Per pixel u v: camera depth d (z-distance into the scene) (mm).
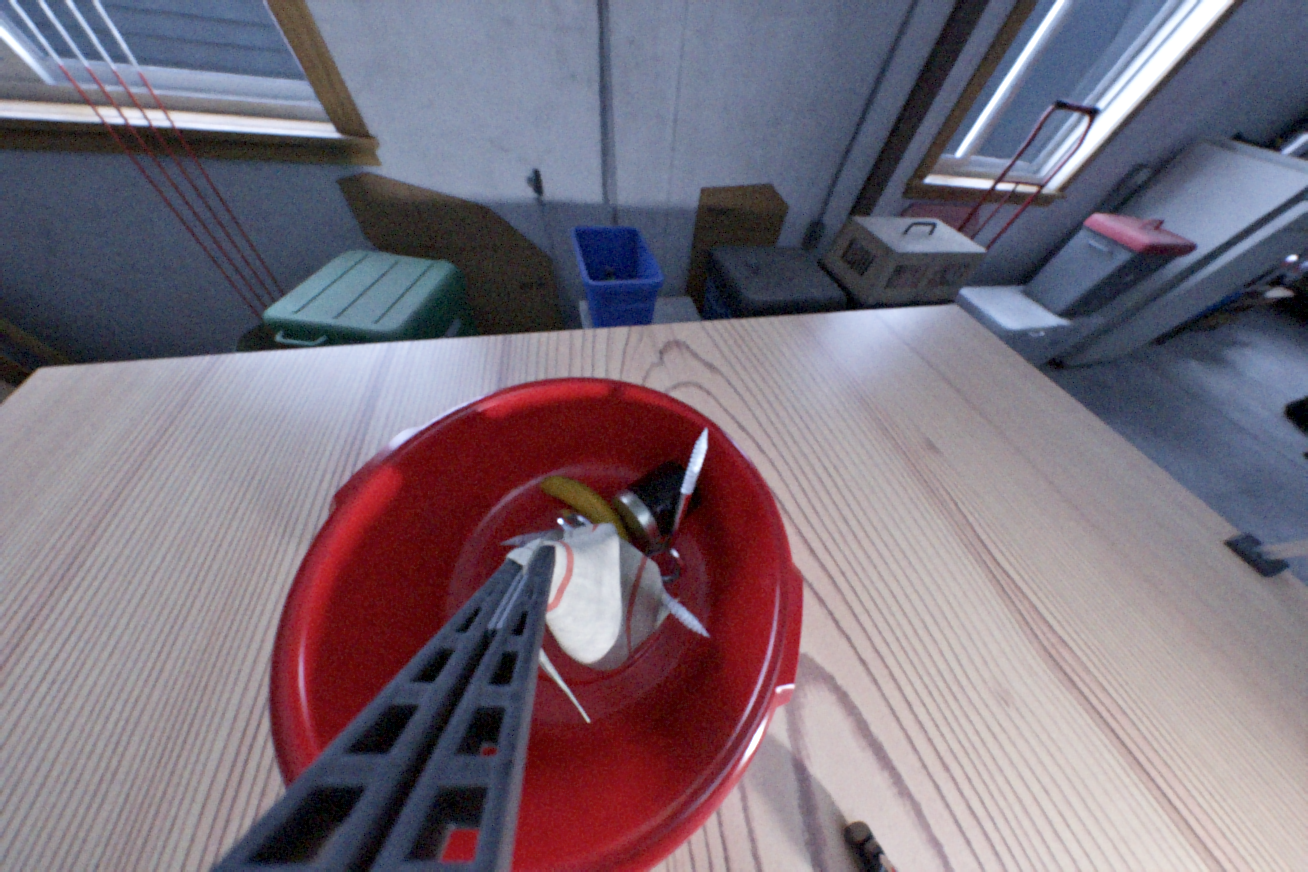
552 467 422
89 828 221
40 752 237
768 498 292
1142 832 299
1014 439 594
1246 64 1505
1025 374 725
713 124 1168
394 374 489
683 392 549
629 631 315
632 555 298
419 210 1126
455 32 855
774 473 479
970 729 329
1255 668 405
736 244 1548
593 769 239
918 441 558
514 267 1351
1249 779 335
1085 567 457
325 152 957
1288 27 1414
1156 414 2219
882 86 1208
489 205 1185
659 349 605
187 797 236
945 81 1248
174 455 376
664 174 1255
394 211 1109
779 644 226
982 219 1851
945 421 597
